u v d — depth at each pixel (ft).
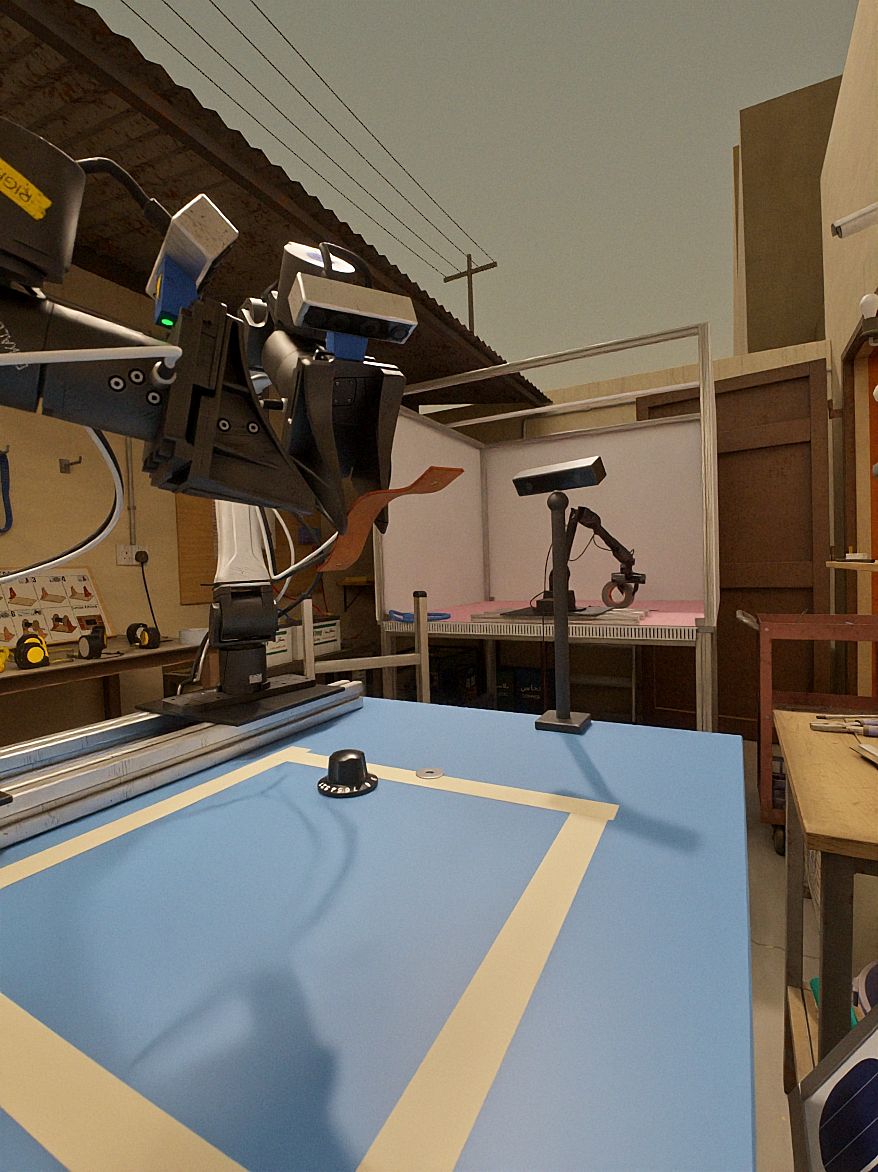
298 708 2.384
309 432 1.375
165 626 8.072
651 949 0.972
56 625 6.303
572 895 1.143
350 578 11.525
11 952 1.007
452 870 1.257
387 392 1.368
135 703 7.642
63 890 1.212
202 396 0.989
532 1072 0.739
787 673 9.813
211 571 8.737
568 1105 0.690
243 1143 0.654
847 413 9.049
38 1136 0.662
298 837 1.438
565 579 2.315
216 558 8.810
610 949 0.977
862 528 9.037
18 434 6.397
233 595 2.324
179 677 7.801
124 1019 0.848
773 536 9.856
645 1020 0.818
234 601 2.299
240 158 4.971
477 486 11.553
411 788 1.740
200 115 4.438
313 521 10.891
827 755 2.639
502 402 13.155
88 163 0.916
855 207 7.875
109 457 1.416
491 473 11.704
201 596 8.564
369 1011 0.855
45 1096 0.716
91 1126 0.675
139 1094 0.719
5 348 0.816
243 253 6.788
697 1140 0.638
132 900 1.170
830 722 3.045
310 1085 0.730
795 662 9.727
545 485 2.331
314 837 1.435
